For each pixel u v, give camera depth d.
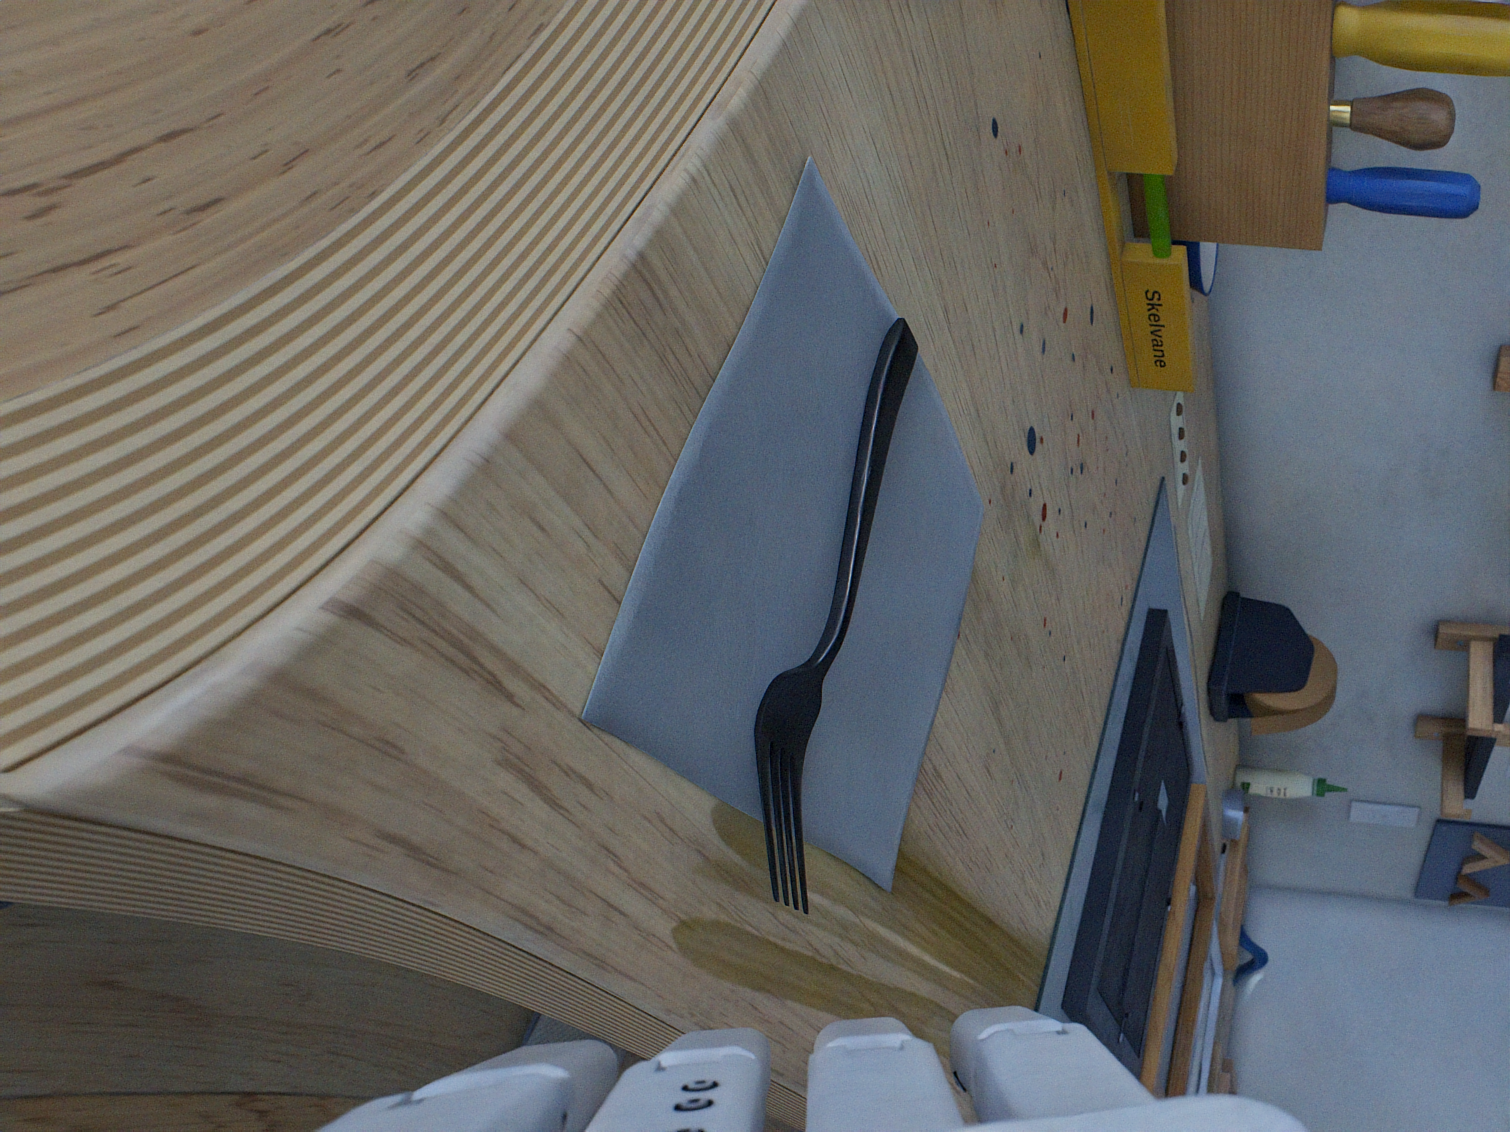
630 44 0.231
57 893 0.166
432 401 0.173
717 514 0.232
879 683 0.326
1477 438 1.006
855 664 0.308
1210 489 0.998
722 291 0.227
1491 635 1.244
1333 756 1.574
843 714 0.304
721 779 0.245
